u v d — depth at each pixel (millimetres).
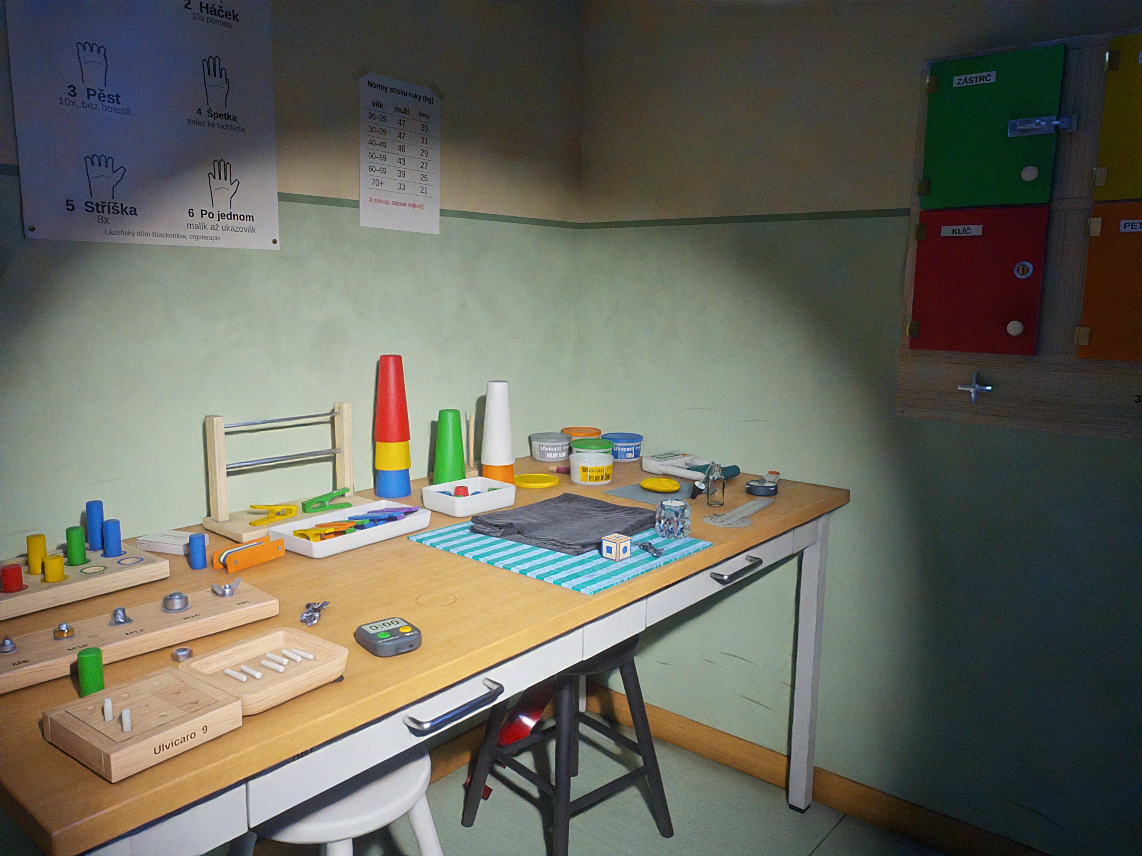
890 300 1769
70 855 682
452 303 1942
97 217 1351
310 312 1665
